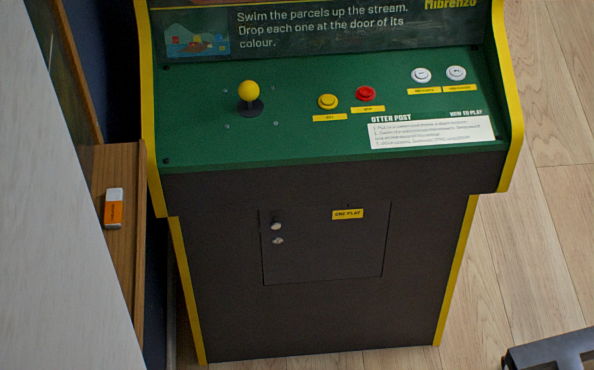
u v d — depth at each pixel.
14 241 0.218
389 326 2.175
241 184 1.482
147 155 1.403
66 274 0.268
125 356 0.363
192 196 1.496
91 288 0.303
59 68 1.114
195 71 1.551
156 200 1.484
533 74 2.838
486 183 1.546
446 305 2.110
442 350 2.269
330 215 1.768
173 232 1.760
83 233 0.293
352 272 1.953
